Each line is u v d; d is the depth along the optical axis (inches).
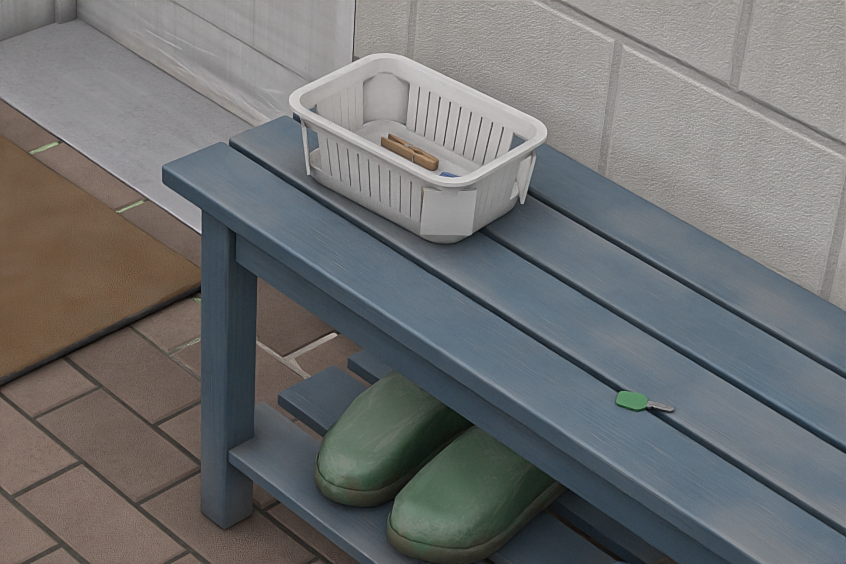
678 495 67.85
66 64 125.90
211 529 91.89
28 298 104.41
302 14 113.47
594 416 71.06
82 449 95.83
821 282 79.92
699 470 69.00
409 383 88.41
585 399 71.82
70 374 100.52
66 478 94.09
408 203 78.81
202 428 89.75
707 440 70.48
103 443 96.29
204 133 120.17
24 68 125.15
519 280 77.66
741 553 65.93
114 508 92.62
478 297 76.76
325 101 82.40
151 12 124.53
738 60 78.84
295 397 92.62
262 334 104.28
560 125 87.49
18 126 119.62
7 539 90.48
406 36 92.76
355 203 81.38
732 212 82.02
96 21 129.44
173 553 90.45
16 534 90.79
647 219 81.82
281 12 114.80
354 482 85.53
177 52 124.06
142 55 127.01
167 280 106.35
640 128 84.06
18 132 119.07
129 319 103.86
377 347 78.54
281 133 85.48
